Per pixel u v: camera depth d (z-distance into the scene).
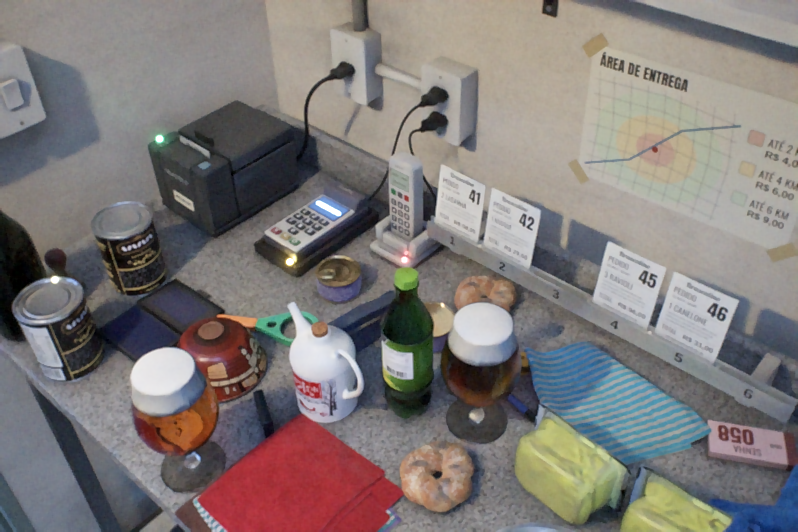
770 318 1.068
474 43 1.168
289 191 1.390
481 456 0.975
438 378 1.070
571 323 1.142
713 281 1.099
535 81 1.129
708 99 0.965
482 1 1.120
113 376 1.086
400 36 1.263
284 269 1.236
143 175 1.408
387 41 1.288
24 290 1.050
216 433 1.010
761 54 0.896
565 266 1.149
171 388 0.838
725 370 0.927
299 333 0.987
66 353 1.045
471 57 1.186
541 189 1.228
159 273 1.206
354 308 1.100
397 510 0.922
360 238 1.298
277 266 1.250
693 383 1.054
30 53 1.158
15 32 1.129
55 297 1.041
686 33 0.943
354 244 1.287
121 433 1.013
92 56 1.235
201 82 1.417
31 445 1.478
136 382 0.844
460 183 1.082
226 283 1.223
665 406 1.010
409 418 1.021
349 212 1.282
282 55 1.497
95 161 1.320
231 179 1.271
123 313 1.162
